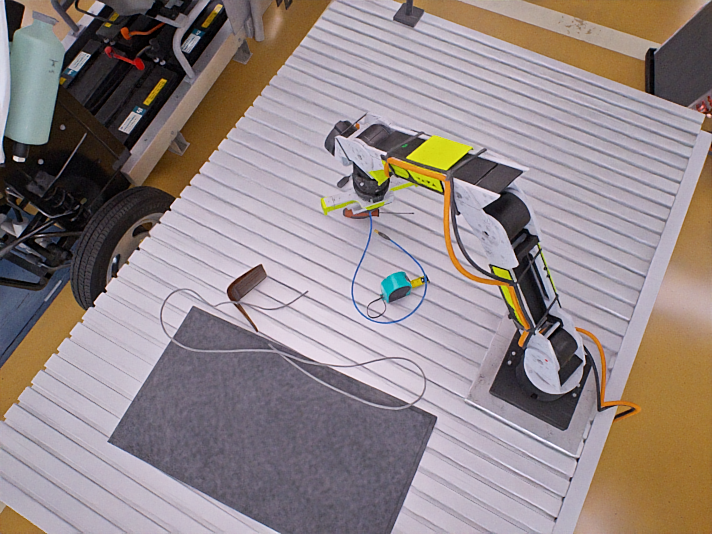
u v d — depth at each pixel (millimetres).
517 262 726
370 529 897
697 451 1772
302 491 923
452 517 906
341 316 1068
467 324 1044
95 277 1638
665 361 1896
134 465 949
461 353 1021
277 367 1012
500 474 932
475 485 925
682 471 1748
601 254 1100
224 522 909
